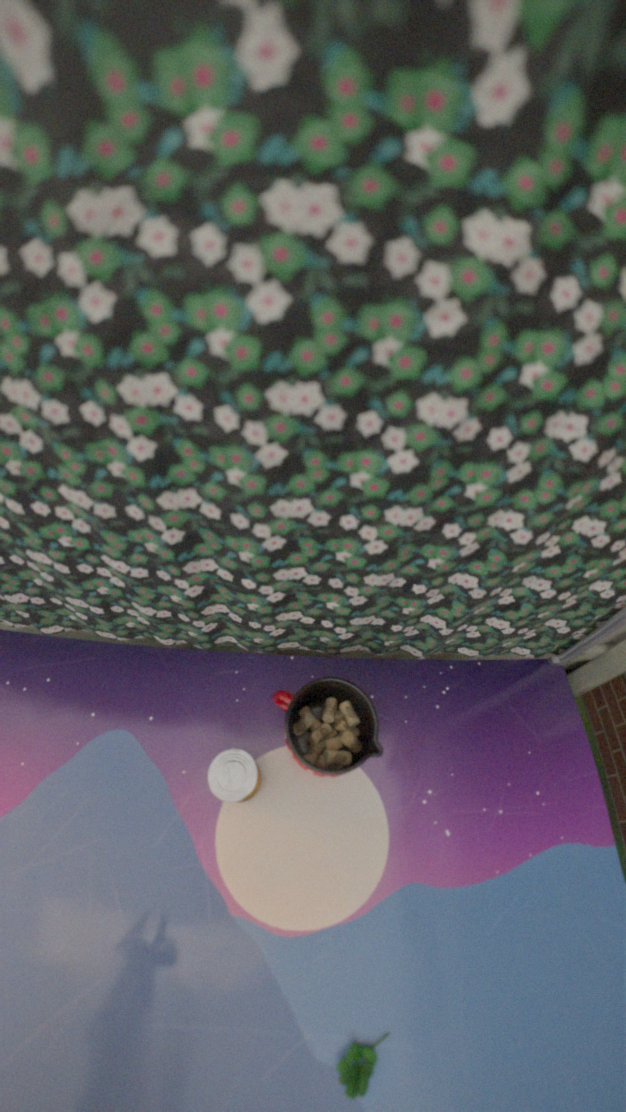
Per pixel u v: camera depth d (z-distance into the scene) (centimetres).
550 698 66.0
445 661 71.1
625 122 13.2
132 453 32.5
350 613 56.7
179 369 27.0
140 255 20.2
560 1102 29.1
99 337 23.9
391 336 24.6
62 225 17.8
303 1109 27.9
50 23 11.5
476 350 24.3
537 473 34.2
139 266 20.8
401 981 35.5
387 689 66.6
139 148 15.3
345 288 21.8
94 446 32.3
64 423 29.8
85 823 47.2
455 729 61.8
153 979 34.1
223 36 11.6
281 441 31.3
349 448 32.8
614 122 13.2
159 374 27.2
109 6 11.4
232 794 45.2
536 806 52.3
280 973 36.1
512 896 42.7
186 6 11.2
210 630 64.0
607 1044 31.4
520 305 21.8
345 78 12.7
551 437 30.6
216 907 41.7
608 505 37.2
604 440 29.2
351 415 30.0
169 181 16.9
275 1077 29.0
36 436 31.7
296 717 61.3
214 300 22.4
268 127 14.4
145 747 56.5
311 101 13.5
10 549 47.7
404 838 49.6
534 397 27.3
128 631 67.2
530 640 67.4
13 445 32.1
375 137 14.9
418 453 32.1
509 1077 29.7
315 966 36.9
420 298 22.3
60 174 15.5
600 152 14.1
